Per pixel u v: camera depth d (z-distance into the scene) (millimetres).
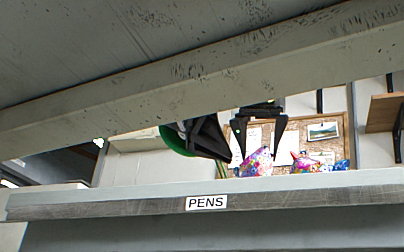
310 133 1192
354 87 1212
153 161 1321
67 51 195
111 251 374
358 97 1221
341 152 1137
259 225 346
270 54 163
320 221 333
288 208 311
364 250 321
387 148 1120
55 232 401
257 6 164
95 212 356
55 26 179
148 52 193
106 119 214
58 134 233
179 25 176
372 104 1011
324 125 1191
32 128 227
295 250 331
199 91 186
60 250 390
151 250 363
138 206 346
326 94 1258
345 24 152
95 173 1354
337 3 161
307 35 159
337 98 1240
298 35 161
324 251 331
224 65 173
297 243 330
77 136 235
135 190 383
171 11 168
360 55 158
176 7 166
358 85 1241
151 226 374
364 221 323
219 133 554
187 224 365
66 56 198
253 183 352
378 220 320
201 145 539
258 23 173
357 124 1157
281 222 342
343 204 298
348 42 152
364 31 147
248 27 175
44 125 223
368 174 327
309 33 159
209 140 543
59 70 210
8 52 197
